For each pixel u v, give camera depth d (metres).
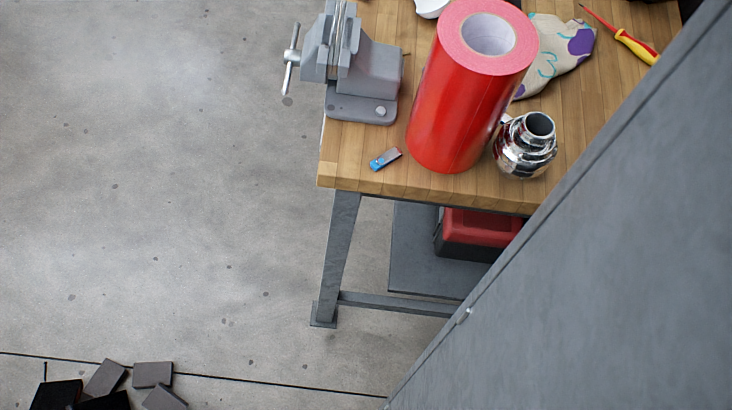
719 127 0.365
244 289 1.866
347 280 1.913
